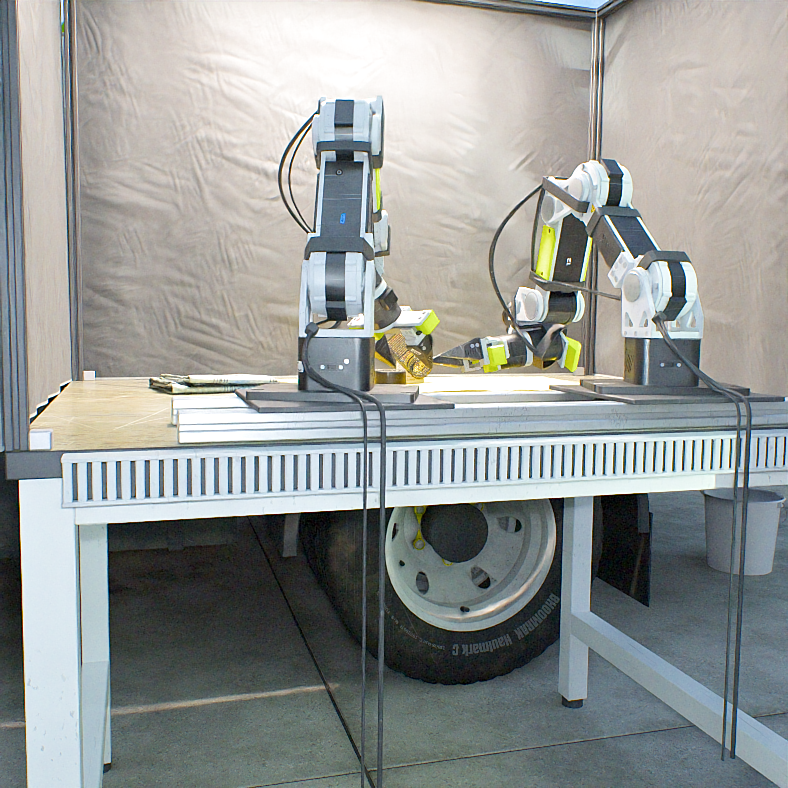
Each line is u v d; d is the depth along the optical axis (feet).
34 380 3.379
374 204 3.747
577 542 6.087
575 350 4.328
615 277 3.580
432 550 7.038
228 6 5.259
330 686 6.531
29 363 3.302
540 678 6.719
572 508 6.078
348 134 3.207
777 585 9.149
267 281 5.485
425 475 2.780
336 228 3.137
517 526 7.376
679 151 5.176
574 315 4.249
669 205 5.281
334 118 3.190
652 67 5.410
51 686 2.621
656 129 5.379
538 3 5.769
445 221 5.800
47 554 2.584
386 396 2.878
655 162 5.394
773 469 3.183
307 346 2.883
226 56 5.281
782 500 9.436
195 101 5.259
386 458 2.736
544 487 3.060
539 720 6.017
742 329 4.670
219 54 5.269
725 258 4.770
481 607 6.737
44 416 3.358
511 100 5.865
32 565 2.574
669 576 9.427
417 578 7.287
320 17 5.445
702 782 5.234
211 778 5.217
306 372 2.974
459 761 5.450
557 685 6.594
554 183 4.003
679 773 5.335
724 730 3.111
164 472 2.538
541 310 4.192
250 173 5.386
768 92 4.435
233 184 5.357
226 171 5.339
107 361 5.241
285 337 5.558
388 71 5.585
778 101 4.358
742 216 4.652
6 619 7.879
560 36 5.929
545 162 5.972
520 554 6.932
